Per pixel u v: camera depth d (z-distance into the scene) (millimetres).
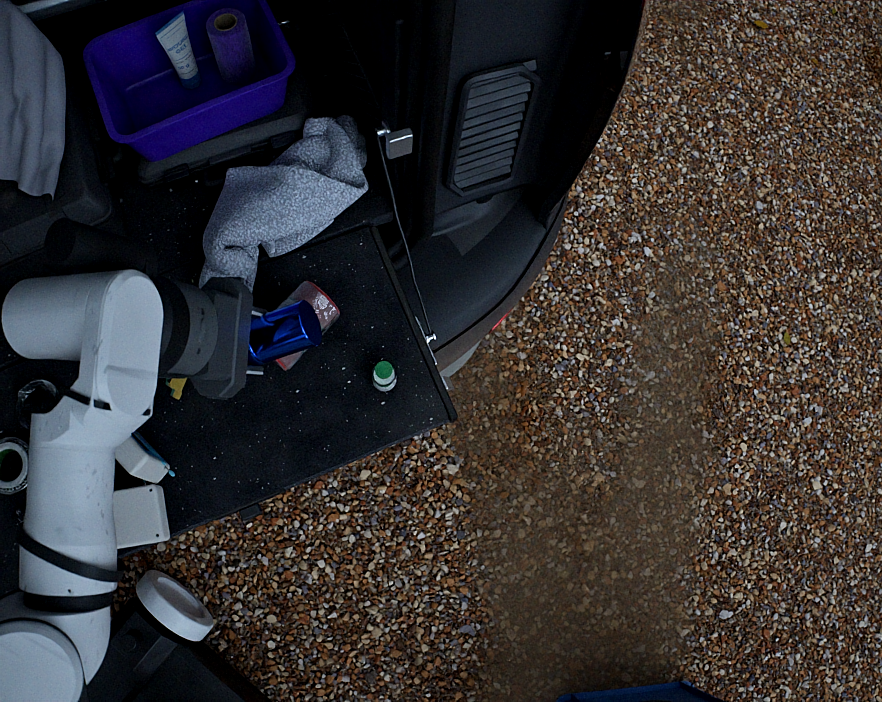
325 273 831
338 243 844
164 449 731
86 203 660
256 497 750
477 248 981
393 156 658
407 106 647
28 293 402
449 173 832
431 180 761
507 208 996
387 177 751
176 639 1243
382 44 610
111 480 419
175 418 743
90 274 409
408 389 820
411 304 938
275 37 735
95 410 382
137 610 1205
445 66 580
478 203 964
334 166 801
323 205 787
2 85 558
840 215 2147
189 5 715
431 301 947
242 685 1309
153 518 682
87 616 378
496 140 820
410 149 660
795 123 2208
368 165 880
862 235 2147
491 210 992
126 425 414
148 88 767
